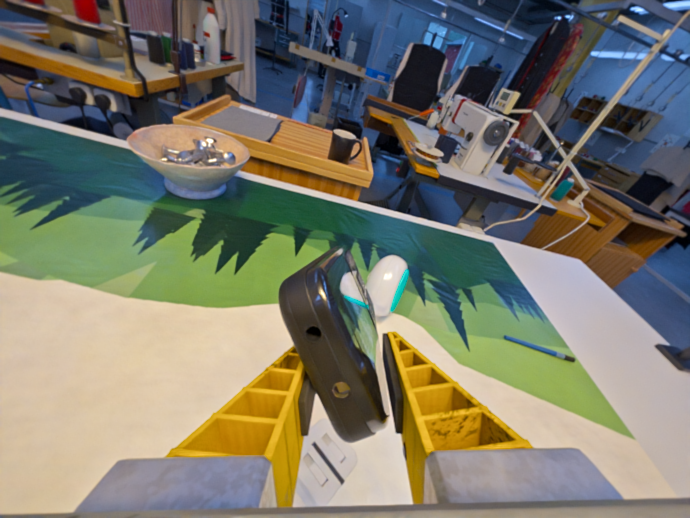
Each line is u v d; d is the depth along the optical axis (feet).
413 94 7.588
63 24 2.668
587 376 1.494
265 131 2.903
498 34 26.491
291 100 15.943
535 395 1.291
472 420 0.185
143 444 0.762
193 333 1.046
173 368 0.932
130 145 1.451
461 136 6.894
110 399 0.818
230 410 0.197
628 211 5.321
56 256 1.130
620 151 14.503
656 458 1.218
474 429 0.187
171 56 3.542
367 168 2.965
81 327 0.948
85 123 3.165
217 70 4.765
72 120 4.248
